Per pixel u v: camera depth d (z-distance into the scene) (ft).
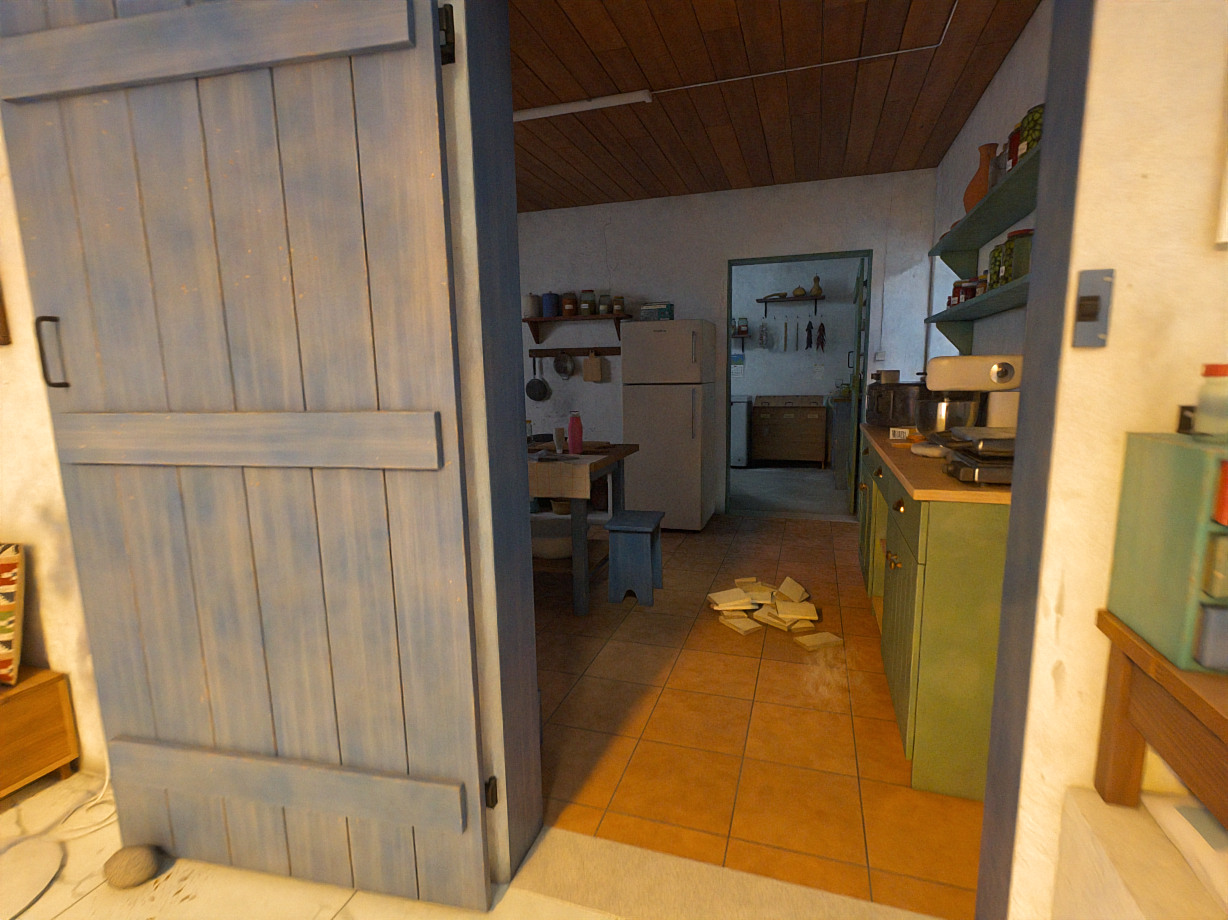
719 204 14.776
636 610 9.714
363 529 3.966
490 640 4.236
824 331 23.115
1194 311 2.745
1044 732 3.221
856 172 13.504
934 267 13.443
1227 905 2.391
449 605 3.924
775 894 4.414
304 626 4.189
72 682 5.814
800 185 14.154
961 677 5.216
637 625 9.142
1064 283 2.963
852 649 8.239
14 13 3.891
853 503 15.658
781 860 4.734
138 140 3.852
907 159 12.707
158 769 4.595
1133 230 2.769
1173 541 2.483
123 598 4.490
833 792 5.479
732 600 9.164
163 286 3.987
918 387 9.133
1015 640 3.490
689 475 13.814
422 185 3.514
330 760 4.330
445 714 4.064
